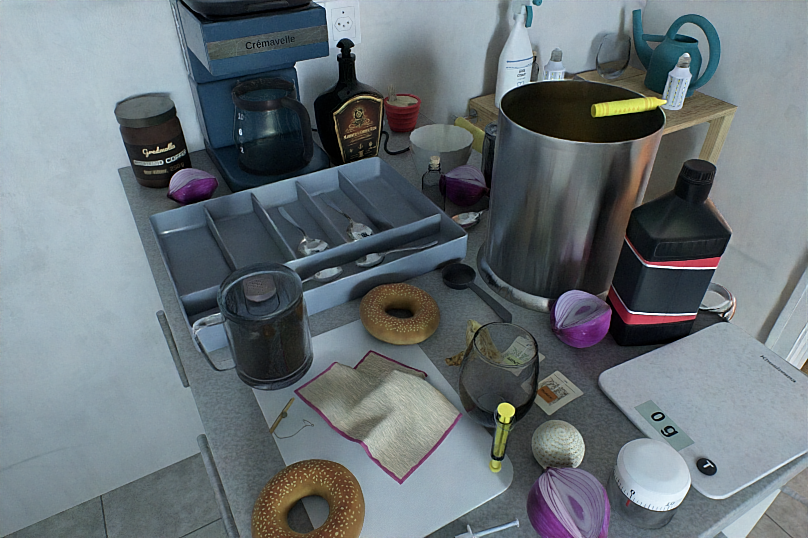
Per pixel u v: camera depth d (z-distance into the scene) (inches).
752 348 26.37
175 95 41.60
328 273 31.58
